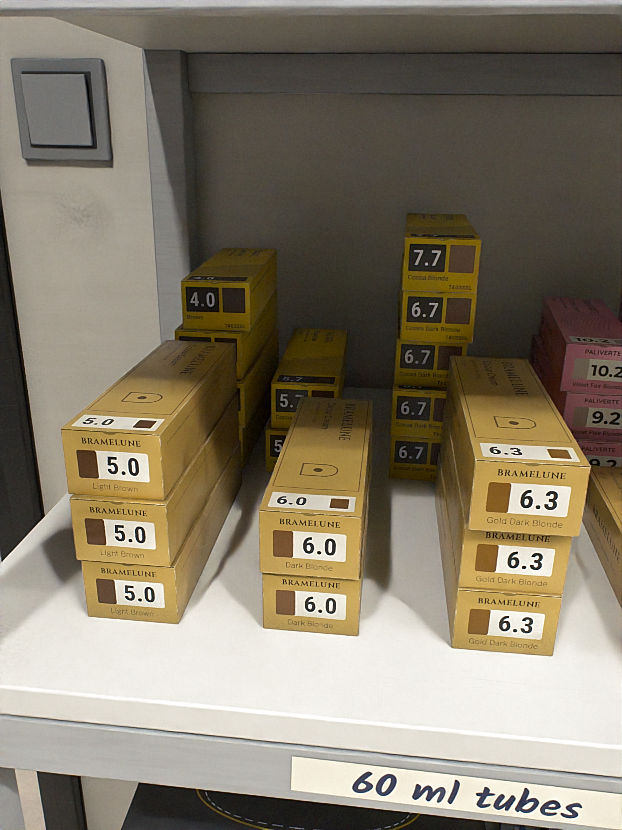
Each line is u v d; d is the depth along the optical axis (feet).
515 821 0.982
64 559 1.312
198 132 2.078
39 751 1.041
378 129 2.019
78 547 1.105
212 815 1.454
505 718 0.964
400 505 1.520
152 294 2.269
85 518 1.085
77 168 2.155
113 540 1.094
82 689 1.005
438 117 1.989
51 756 1.041
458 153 2.016
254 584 1.246
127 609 1.140
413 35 1.555
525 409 1.146
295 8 0.662
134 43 1.753
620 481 1.396
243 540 1.381
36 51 2.051
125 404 1.143
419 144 2.020
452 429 1.293
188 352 1.419
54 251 2.256
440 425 1.570
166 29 1.515
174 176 1.983
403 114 1.997
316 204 2.111
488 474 0.968
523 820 0.979
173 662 1.059
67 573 1.270
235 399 1.497
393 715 0.967
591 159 1.982
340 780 0.990
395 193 2.074
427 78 1.876
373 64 1.879
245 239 2.172
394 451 1.615
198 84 1.946
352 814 1.460
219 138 2.077
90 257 2.249
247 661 1.063
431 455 1.607
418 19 1.346
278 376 1.632
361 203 2.095
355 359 2.267
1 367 2.364
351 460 1.213
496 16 1.302
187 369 1.316
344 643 1.103
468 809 0.982
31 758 1.048
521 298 2.139
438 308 1.489
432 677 1.036
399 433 1.591
